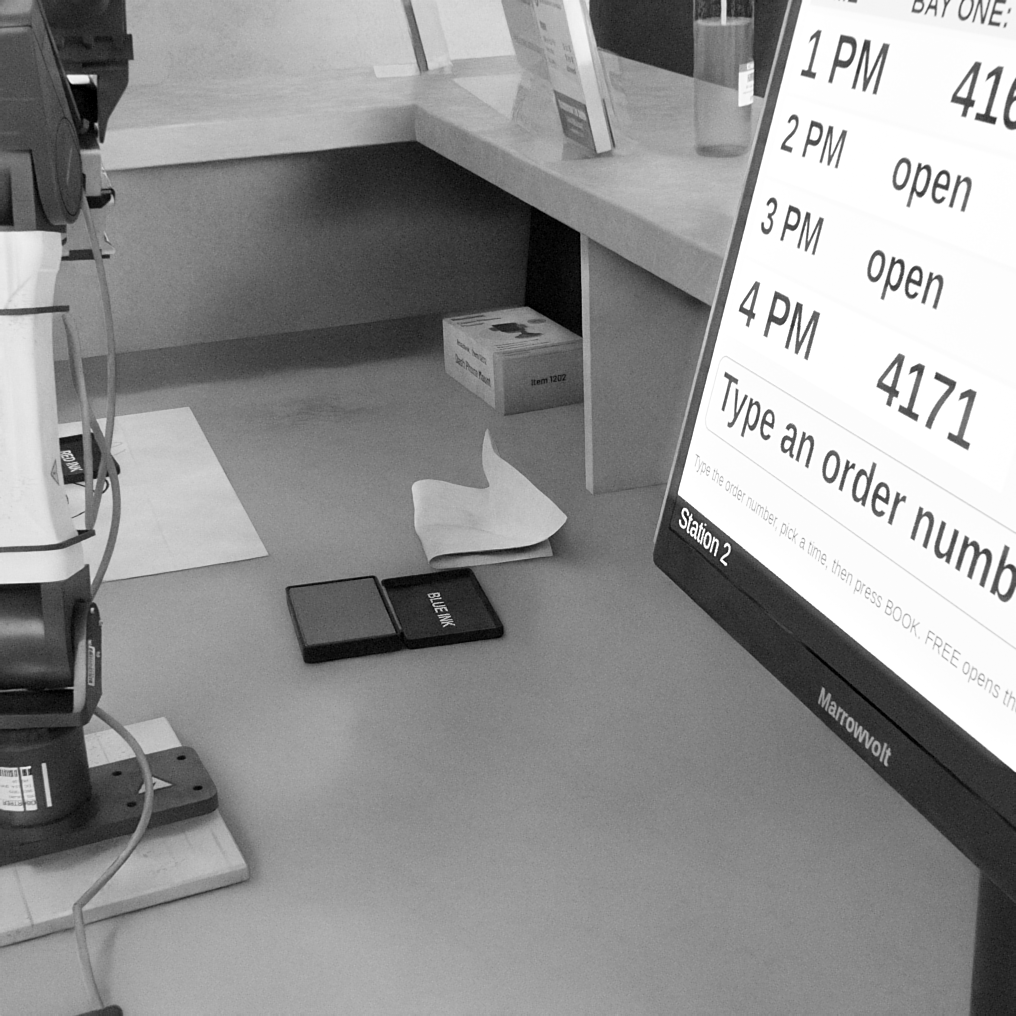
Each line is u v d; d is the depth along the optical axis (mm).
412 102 1808
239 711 1165
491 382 1736
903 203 625
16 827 982
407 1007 868
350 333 2020
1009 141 571
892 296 626
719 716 1134
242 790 1069
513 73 1984
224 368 1908
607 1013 857
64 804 989
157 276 1967
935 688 580
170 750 1075
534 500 1404
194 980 895
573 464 1584
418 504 1462
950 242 596
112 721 1006
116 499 1049
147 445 1674
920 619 592
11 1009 878
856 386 642
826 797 1036
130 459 1638
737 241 741
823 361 665
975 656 562
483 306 2106
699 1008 858
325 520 1480
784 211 704
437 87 1903
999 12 583
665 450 1519
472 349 1770
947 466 586
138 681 1212
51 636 964
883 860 972
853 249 653
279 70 4649
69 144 964
